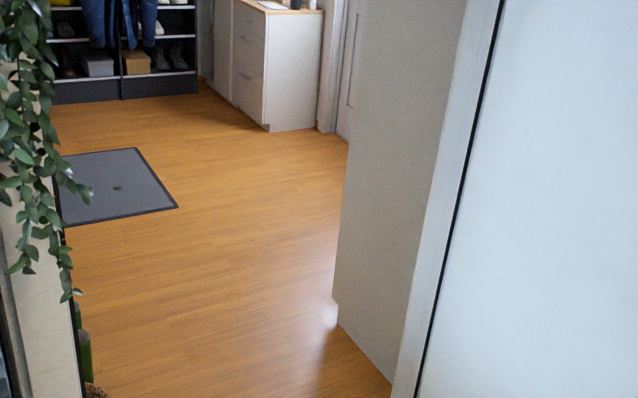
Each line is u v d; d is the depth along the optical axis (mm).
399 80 1773
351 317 2270
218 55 4457
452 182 1441
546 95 1130
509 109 1210
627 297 1066
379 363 2150
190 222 2957
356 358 2205
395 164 1862
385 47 1805
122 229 2843
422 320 1643
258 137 4014
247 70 4094
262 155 3757
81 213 2928
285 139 4026
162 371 2060
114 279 2493
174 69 4575
